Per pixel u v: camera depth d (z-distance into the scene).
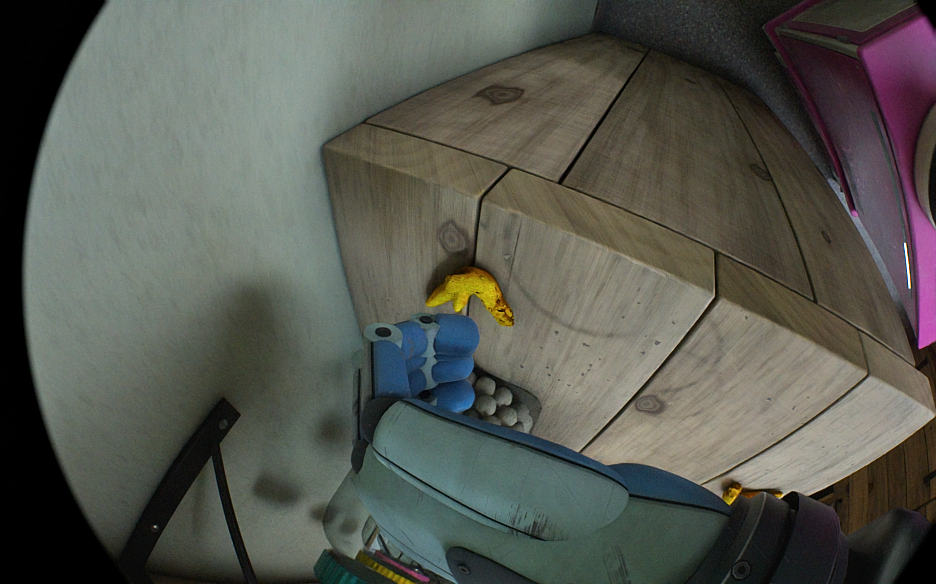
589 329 0.209
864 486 0.746
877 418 0.150
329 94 0.190
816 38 0.305
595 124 0.279
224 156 0.138
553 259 0.187
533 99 0.294
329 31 0.162
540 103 0.289
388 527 0.074
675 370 0.203
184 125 0.107
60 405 0.056
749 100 0.617
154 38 0.069
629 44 0.730
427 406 0.074
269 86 0.145
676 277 0.165
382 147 0.205
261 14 0.115
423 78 0.275
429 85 0.289
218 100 0.119
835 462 0.193
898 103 0.196
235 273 0.174
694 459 0.260
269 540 0.265
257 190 0.170
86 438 0.072
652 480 0.061
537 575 0.053
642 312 0.185
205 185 0.133
